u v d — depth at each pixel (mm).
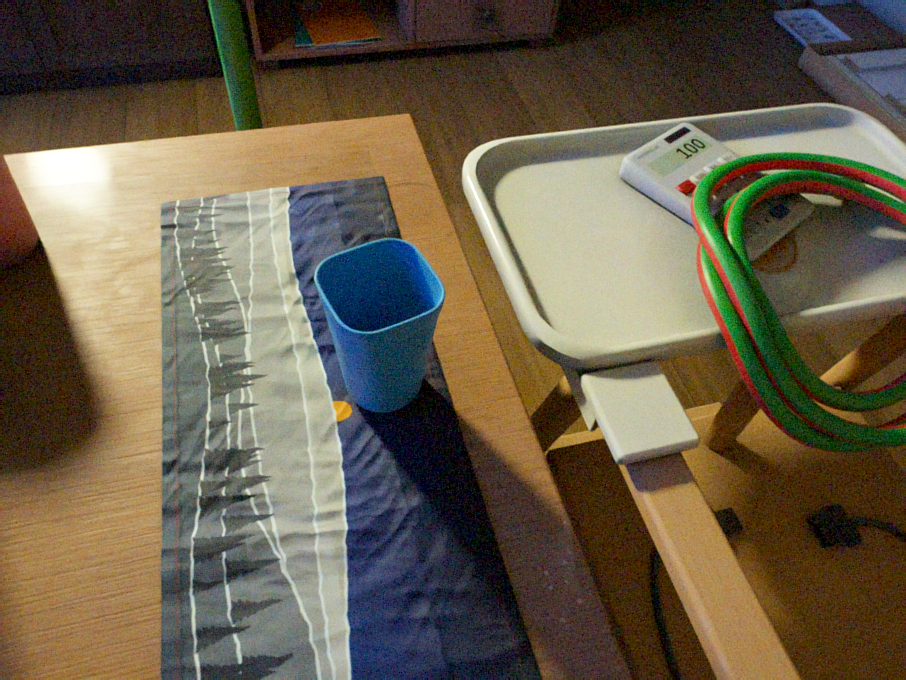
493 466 411
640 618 545
